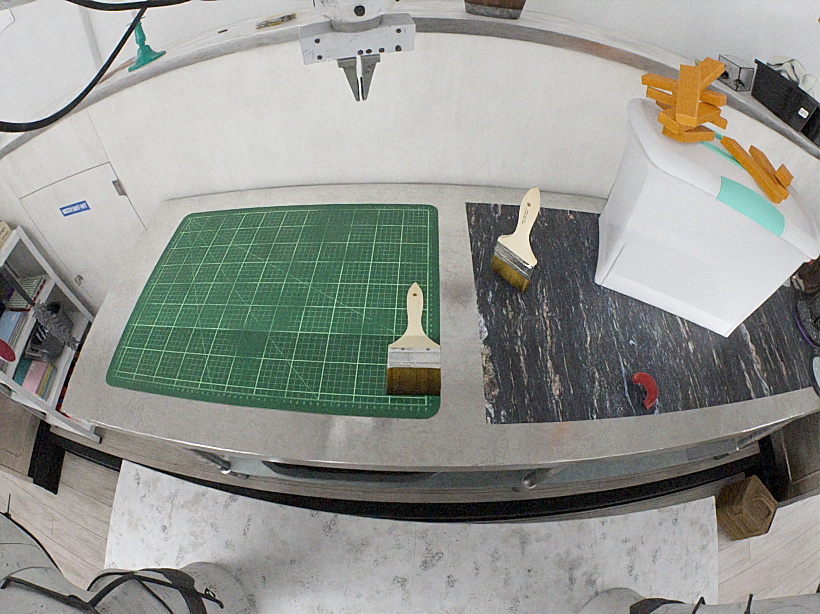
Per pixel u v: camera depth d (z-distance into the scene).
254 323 0.558
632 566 0.407
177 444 0.459
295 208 0.724
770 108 0.540
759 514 0.919
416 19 0.472
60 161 0.597
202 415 0.467
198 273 0.621
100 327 0.549
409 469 0.459
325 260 0.636
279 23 0.513
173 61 0.477
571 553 0.432
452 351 0.537
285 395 0.489
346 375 0.510
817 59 0.434
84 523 1.051
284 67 0.542
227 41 0.471
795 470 0.893
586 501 1.136
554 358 0.530
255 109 0.611
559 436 0.461
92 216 0.786
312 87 0.584
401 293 0.594
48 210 0.725
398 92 0.601
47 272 0.889
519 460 0.444
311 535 0.450
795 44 0.442
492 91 0.592
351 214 0.709
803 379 0.485
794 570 0.830
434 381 0.491
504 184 0.776
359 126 0.663
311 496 1.154
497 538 0.452
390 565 0.430
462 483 1.041
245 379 0.501
